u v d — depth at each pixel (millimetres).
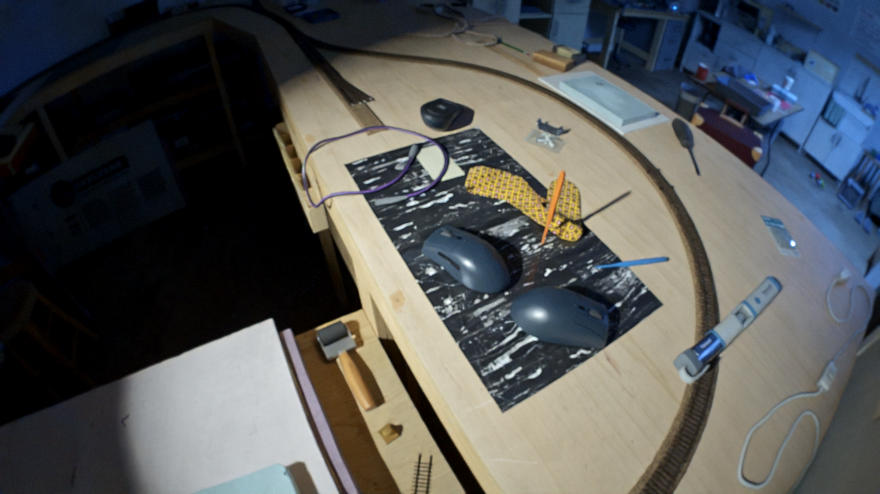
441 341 456
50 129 1420
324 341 685
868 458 202
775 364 424
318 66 987
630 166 718
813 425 352
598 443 373
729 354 440
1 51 1237
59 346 1367
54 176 1500
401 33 1203
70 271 1737
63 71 1388
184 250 1899
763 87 2231
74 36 1598
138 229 1997
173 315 1619
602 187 665
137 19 1790
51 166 1588
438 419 1396
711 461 345
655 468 344
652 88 3626
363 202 614
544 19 3032
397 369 861
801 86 2794
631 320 479
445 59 1014
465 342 455
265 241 1964
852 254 2089
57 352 1108
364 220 587
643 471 347
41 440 413
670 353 445
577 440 376
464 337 460
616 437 376
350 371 645
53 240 1637
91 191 1699
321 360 684
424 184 646
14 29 1227
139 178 1868
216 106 2351
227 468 469
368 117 787
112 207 1829
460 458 1296
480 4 2577
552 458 363
